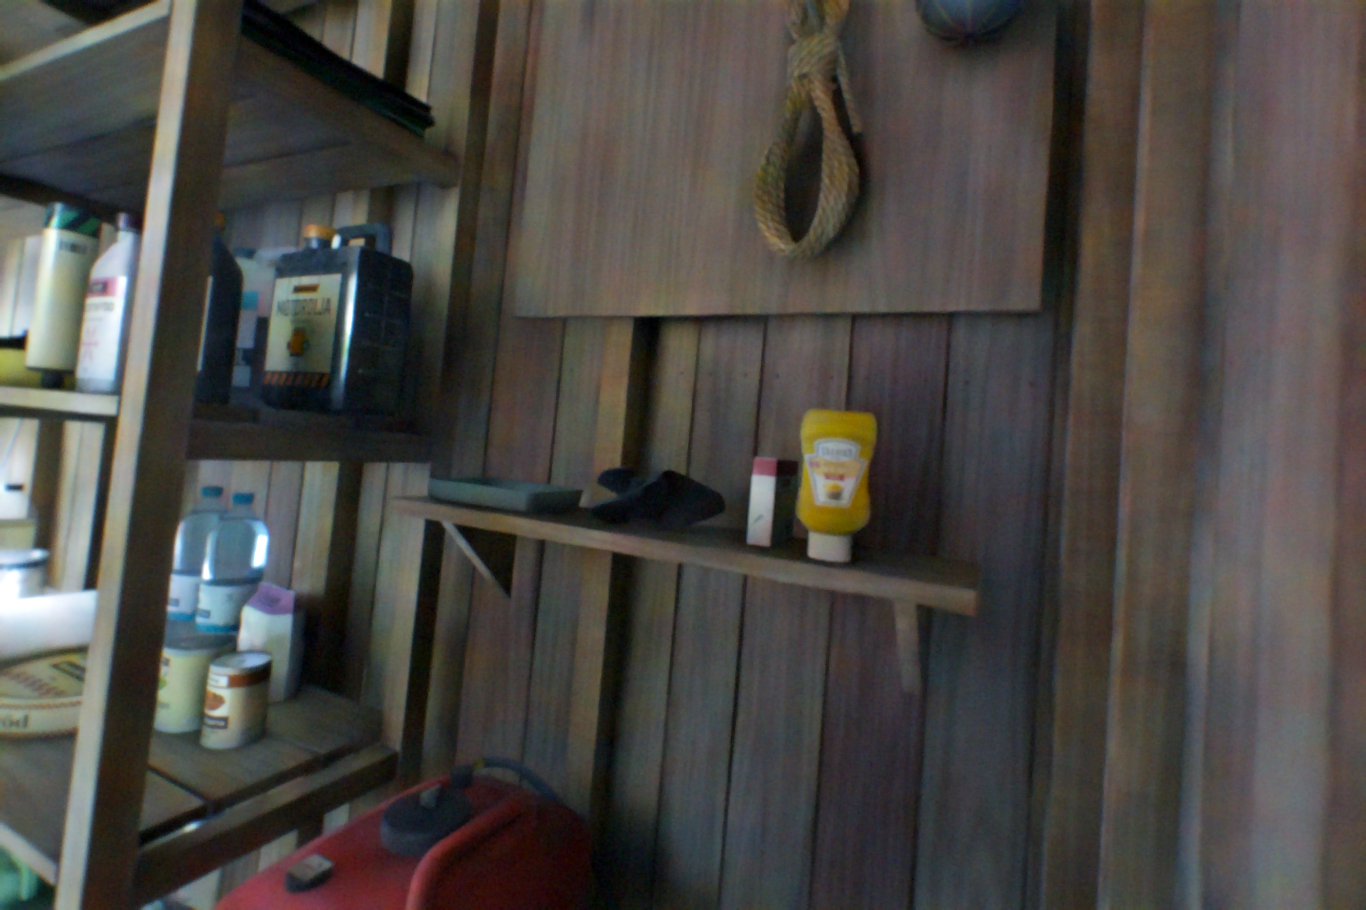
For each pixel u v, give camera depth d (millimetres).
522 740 962
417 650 957
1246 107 501
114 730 627
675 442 892
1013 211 675
